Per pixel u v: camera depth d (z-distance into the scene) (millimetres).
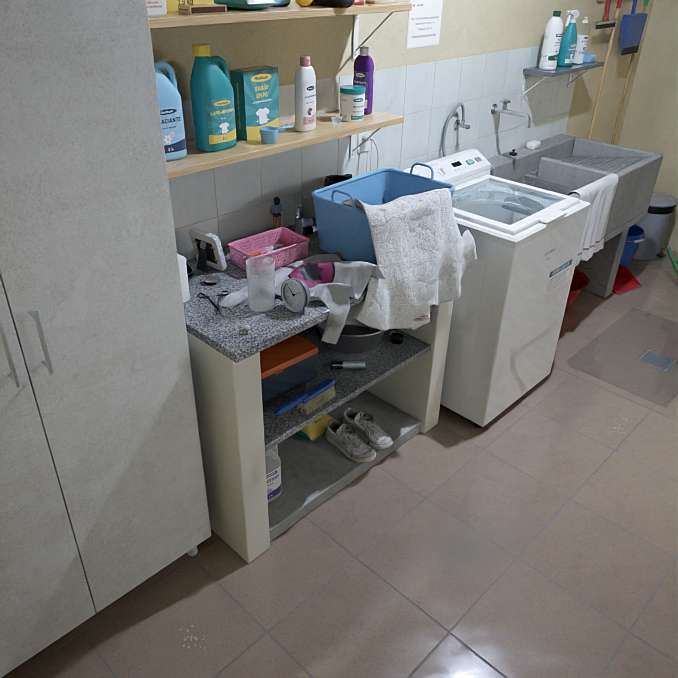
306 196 2506
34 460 1546
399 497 2466
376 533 2311
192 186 2107
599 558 2236
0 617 1650
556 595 2104
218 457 2040
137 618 2001
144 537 1925
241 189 2259
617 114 4249
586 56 3506
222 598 2068
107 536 1814
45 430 1537
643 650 1943
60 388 1522
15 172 1264
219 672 1859
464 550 2254
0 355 1384
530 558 2230
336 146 2521
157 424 1790
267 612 2028
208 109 1841
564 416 2918
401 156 2840
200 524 2093
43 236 1354
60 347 1481
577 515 2405
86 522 1738
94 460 1677
